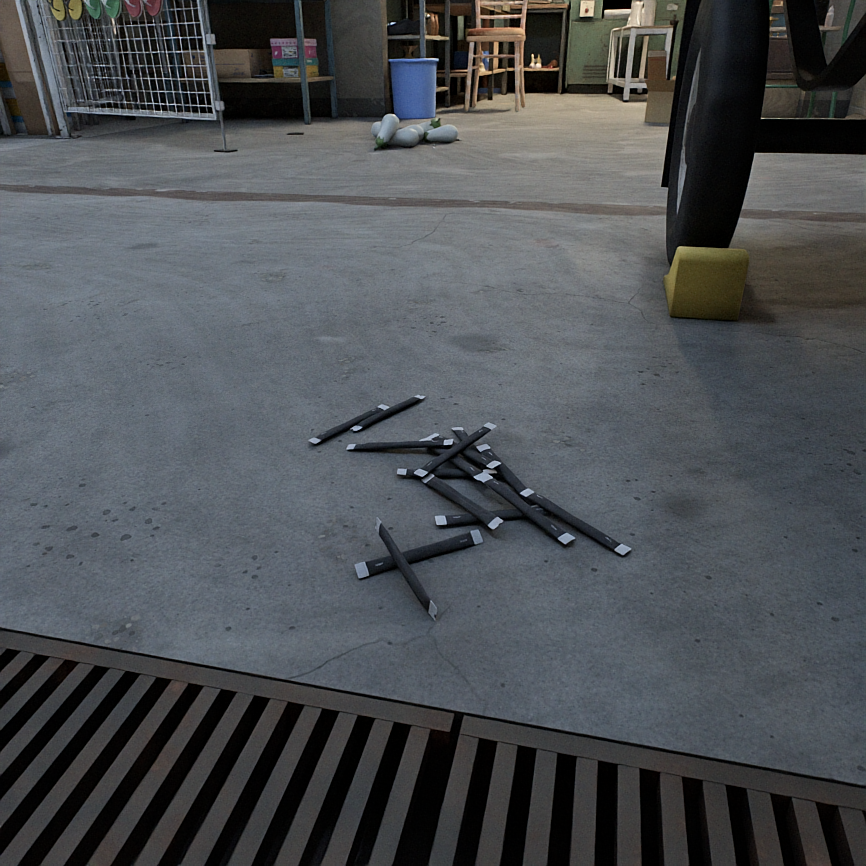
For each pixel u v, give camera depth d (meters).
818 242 1.511
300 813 0.387
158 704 0.453
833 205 1.865
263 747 0.424
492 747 0.430
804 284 1.243
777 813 0.401
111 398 0.855
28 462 0.722
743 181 1.043
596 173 2.386
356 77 4.462
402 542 0.598
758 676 0.467
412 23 4.498
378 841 0.373
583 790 0.397
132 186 2.233
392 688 0.461
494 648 0.491
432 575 0.560
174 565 0.574
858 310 1.117
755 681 0.464
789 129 1.171
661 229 1.633
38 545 0.599
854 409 0.811
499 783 0.402
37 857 0.378
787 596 0.535
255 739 0.429
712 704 0.448
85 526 0.623
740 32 0.998
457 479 0.686
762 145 1.191
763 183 2.179
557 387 0.871
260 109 4.689
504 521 0.624
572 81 6.706
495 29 4.680
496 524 0.601
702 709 0.444
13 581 0.558
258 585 0.552
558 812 0.469
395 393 0.860
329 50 4.326
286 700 0.454
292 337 1.033
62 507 0.649
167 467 0.711
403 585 0.550
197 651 0.491
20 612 0.527
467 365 0.935
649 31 5.364
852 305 1.139
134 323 1.093
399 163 2.643
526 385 0.877
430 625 0.511
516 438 0.757
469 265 1.372
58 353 0.985
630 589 0.544
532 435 0.763
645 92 6.647
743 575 0.557
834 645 0.491
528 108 5.124
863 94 3.732
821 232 1.593
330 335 1.039
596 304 1.155
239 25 4.475
